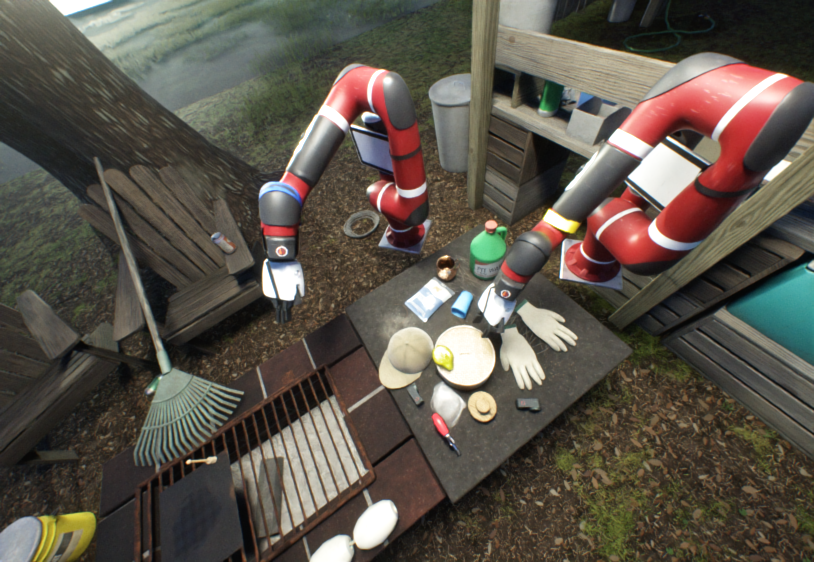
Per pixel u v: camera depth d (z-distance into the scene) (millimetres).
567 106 1366
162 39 7178
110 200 1378
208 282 1704
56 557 1211
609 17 3534
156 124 1822
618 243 789
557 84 1215
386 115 696
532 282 1149
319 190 2575
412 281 1249
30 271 2624
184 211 1626
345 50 4610
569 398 898
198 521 860
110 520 924
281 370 1120
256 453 1240
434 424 921
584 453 1205
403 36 4523
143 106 1755
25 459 1371
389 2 5697
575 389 910
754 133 435
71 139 1688
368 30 5002
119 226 1317
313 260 2099
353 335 1154
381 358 1075
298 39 5155
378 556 1131
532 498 1152
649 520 1062
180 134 1939
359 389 1030
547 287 1125
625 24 3422
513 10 1169
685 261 995
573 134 1208
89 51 1515
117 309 1390
